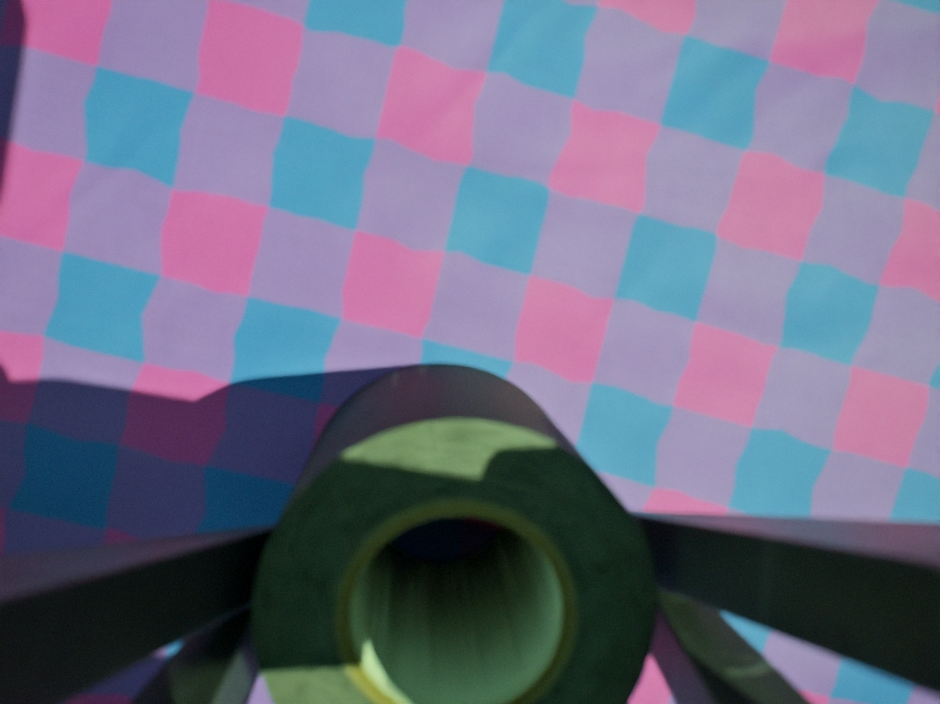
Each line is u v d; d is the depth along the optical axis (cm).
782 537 7.2
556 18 13.2
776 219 13.8
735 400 14.2
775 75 13.5
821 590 6.6
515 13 13.1
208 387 13.6
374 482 9.1
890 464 14.6
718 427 14.3
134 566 7.1
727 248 13.9
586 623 9.4
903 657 5.6
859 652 6.1
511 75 13.3
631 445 14.2
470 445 9.1
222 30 12.9
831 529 7.5
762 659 9.4
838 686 15.1
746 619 7.9
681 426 14.2
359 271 13.5
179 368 13.6
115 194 13.1
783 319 14.1
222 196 13.2
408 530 14.2
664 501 14.4
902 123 13.8
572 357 14.0
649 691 14.9
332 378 13.8
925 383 14.4
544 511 9.2
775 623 7.3
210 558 8.8
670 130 13.5
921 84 13.7
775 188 13.8
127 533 13.9
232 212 13.3
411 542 14.2
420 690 9.9
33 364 13.4
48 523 13.8
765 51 13.5
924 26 13.6
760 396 14.2
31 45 12.8
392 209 13.4
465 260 13.6
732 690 8.9
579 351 13.9
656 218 13.7
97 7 12.7
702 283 13.9
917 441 14.5
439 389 11.1
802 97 13.6
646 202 13.7
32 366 13.4
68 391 13.5
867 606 6.0
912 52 13.6
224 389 13.7
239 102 13.1
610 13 13.2
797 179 13.8
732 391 14.2
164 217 13.2
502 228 13.6
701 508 14.5
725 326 14.0
